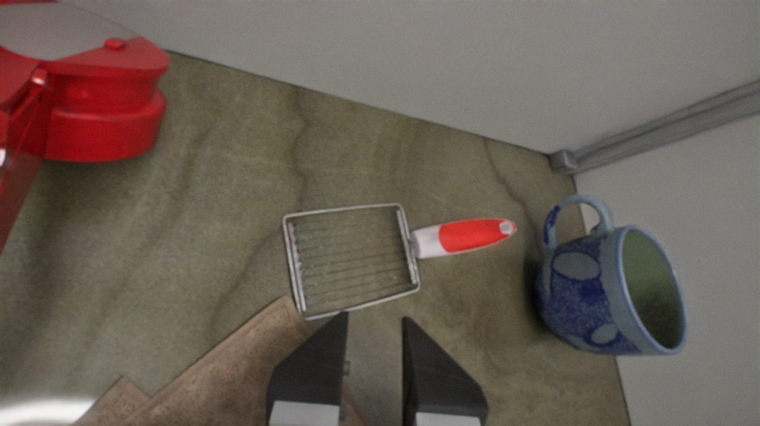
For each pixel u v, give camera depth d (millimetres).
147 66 142
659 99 311
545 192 385
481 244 288
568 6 203
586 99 301
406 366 174
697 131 332
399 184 279
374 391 224
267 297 204
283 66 232
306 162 240
